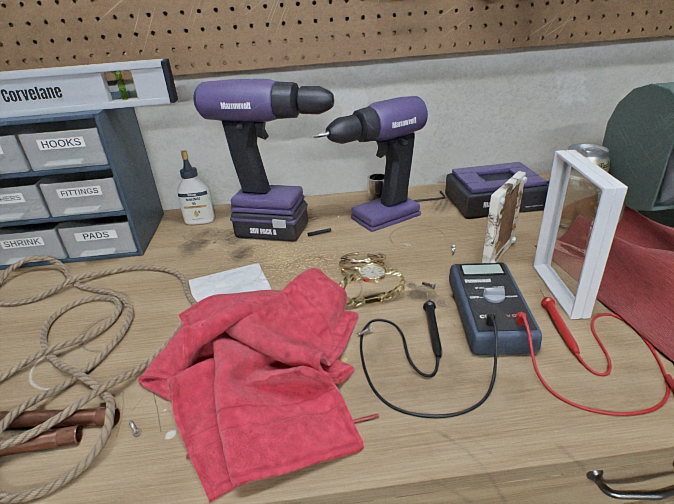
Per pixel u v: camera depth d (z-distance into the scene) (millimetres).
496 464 394
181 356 512
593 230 484
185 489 392
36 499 392
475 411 443
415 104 713
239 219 747
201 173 866
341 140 679
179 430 434
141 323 590
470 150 899
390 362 505
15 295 664
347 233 764
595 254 499
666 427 415
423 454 407
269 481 393
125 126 721
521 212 791
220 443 419
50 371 525
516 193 640
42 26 697
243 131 686
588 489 502
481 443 412
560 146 914
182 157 768
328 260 695
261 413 422
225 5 708
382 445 417
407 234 749
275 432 410
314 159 875
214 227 812
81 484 401
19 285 686
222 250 740
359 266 642
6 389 505
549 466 394
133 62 623
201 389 468
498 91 846
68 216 696
